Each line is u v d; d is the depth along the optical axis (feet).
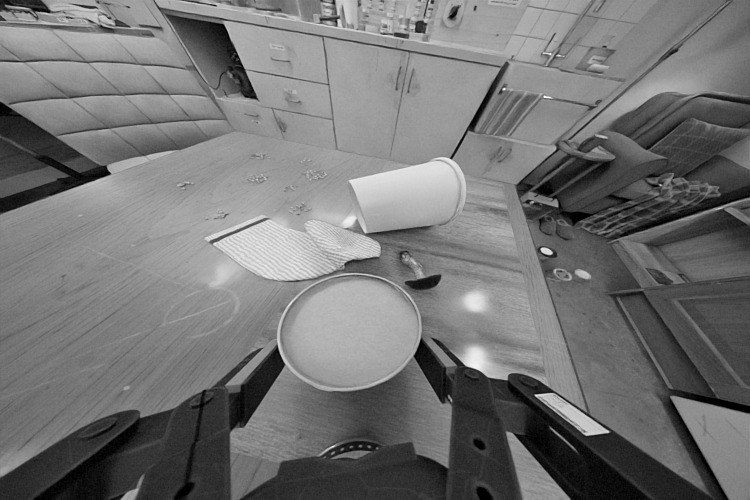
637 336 2.943
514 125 3.283
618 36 3.095
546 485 0.330
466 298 0.558
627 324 3.064
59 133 2.210
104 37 2.093
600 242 4.435
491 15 2.372
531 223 4.631
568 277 3.404
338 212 0.755
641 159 3.203
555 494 0.325
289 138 4.654
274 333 0.440
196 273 0.519
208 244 0.586
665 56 2.970
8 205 3.250
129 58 2.218
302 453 0.323
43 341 0.386
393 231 0.712
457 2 2.332
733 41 2.927
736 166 3.380
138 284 0.482
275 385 0.378
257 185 0.812
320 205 0.771
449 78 2.959
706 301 2.385
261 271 0.530
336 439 0.339
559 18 3.052
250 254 0.562
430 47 2.682
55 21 2.342
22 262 0.486
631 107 3.874
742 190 3.211
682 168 3.678
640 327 2.969
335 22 3.055
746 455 1.786
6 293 0.436
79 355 0.378
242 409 0.195
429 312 0.516
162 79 2.425
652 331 2.833
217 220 0.655
